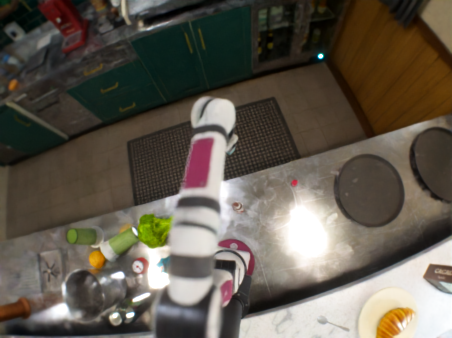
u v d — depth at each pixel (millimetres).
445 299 458
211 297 203
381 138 828
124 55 1352
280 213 802
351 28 1447
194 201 236
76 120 1862
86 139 2123
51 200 1976
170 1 1097
